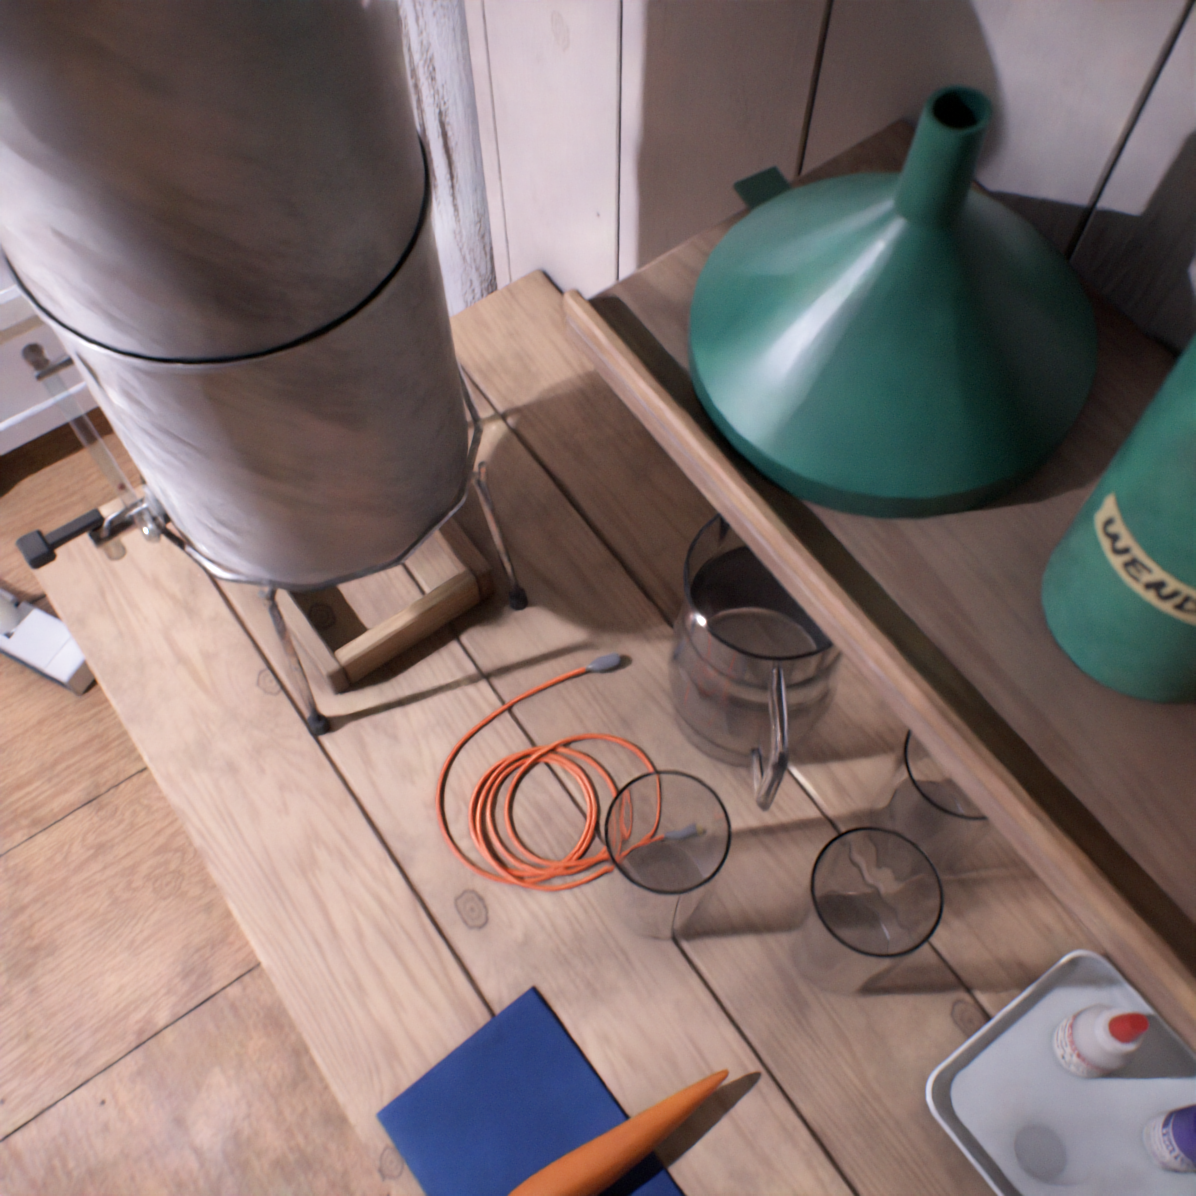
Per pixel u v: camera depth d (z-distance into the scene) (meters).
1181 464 0.416
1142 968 0.479
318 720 0.983
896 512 0.555
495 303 1.181
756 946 0.922
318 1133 1.617
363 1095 0.882
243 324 0.610
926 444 0.536
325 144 0.555
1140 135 0.552
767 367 0.549
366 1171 1.597
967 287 0.520
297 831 0.963
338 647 1.029
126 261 0.567
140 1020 1.679
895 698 0.530
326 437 0.705
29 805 1.807
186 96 0.498
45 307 0.691
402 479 0.783
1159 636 0.476
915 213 0.506
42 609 1.941
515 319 1.173
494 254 1.299
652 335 0.605
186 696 1.012
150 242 0.556
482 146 1.174
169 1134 1.620
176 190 0.533
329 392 0.676
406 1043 0.896
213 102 0.504
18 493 2.030
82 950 1.719
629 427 1.120
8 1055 1.664
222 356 0.626
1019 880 0.942
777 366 0.547
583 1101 0.877
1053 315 0.551
